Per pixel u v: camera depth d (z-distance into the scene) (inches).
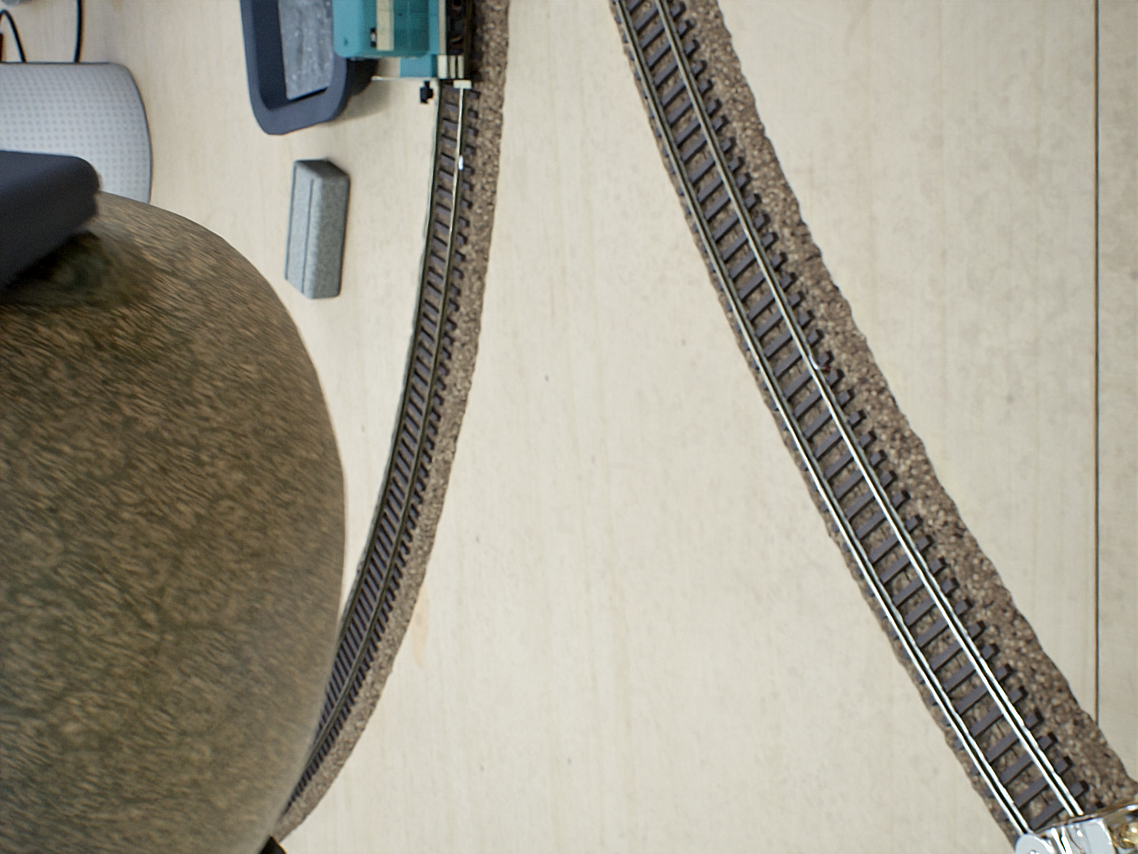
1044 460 15.17
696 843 20.55
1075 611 15.07
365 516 27.51
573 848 23.07
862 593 17.23
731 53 18.18
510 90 22.17
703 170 18.46
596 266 20.94
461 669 25.27
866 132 16.62
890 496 16.67
